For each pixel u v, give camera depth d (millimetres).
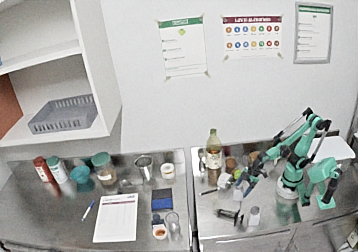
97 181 1339
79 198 1228
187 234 979
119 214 1113
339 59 1065
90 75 818
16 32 963
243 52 1071
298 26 985
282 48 1054
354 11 908
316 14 943
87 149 1381
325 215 920
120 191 1253
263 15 971
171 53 1077
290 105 1225
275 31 1008
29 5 896
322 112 1247
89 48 807
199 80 1153
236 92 1187
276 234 959
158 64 1107
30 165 1432
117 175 1369
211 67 1116
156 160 1394
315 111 1244
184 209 1104
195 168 1348
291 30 1002
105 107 947
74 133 956
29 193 1282
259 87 1170
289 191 1038
